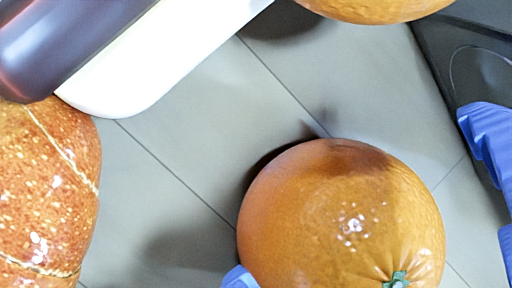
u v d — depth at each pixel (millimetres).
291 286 229
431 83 285
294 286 228
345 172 232
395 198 229
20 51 177
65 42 182
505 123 160
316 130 273
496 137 158
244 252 246
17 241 195
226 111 259
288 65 262
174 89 250
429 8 169
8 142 201
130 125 248
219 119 259
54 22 180
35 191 199
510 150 152
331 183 230
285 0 256
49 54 180
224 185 266
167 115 252
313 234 225
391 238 224
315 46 264
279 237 230
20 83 178
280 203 234
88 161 214
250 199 247
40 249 199
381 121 282
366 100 277
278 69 262
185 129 255
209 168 262
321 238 224
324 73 268
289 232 228
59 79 184
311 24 261
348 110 276
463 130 173
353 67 272
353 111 277
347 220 223
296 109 268
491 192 310
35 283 199
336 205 226
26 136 204
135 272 263
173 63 196
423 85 284
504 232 118
